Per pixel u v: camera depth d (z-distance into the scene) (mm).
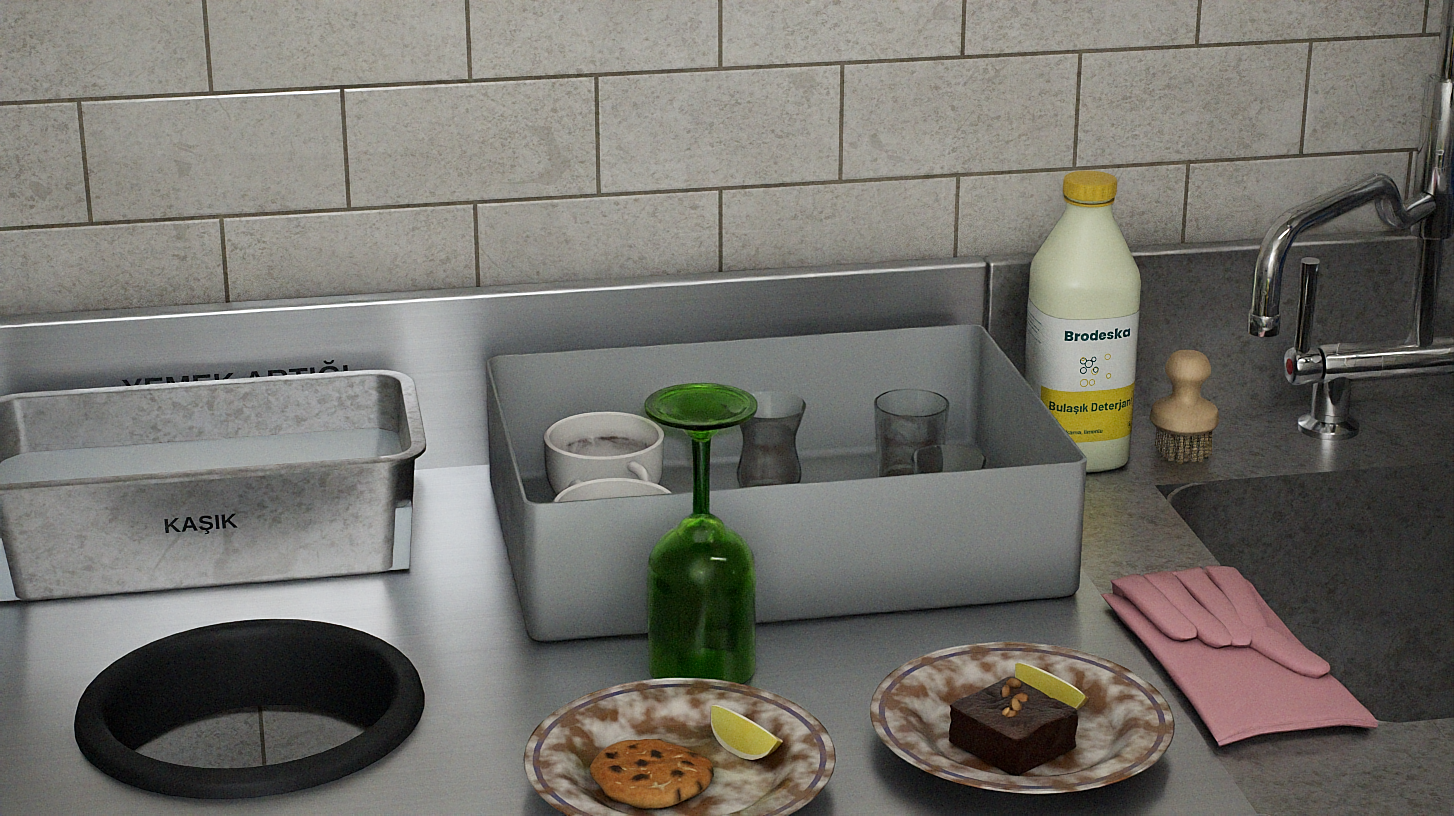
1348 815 1573
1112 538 1974
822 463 2100
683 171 2064
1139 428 2176
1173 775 1645
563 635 1810
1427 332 2145
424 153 2019
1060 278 2025
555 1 1992
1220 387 2204
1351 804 1612
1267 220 2176
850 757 1666
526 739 1687
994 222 2131
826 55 2049
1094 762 1649
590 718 1678
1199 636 1789
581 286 2065
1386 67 2143
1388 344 2149
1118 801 1615
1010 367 2014
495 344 2066
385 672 1762
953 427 2128
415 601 1874
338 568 1904
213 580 1889
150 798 1619
